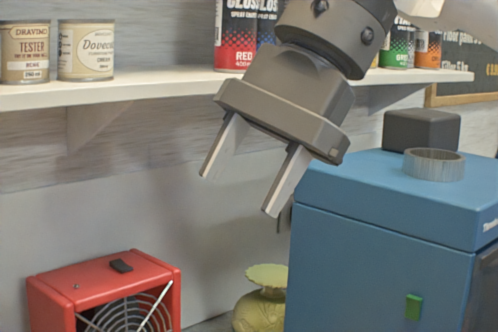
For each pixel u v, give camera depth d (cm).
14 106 61.1
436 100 174.0
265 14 96.5
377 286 82.3
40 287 81.2
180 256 114.4
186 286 117.0
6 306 89.3
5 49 66.3
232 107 50.0
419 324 77.9
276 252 134.8
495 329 103.1
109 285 83.6
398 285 79.8
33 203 90.1
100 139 98.3
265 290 117.8
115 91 70.0
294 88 48.4
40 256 92.6
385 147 101.9
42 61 68.8
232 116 50.7
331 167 88.5
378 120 156.7
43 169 91.6
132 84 71.6
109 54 73.2
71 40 70.5
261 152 124.9
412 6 54.2
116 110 82.2
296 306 93.8
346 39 47.2
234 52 90.2
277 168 129.5
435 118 95.9
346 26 47.1
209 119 114.7
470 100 192.2
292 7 49.3
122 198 102.3
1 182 86.7
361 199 82.6
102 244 101.0
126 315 85.1
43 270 93.4
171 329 92.5
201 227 116.9
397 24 121.3
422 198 75.6
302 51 48.3
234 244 124.5
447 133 99.3
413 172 84.4
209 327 119.8
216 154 50.7
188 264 116.3
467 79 137.1
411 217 77.1
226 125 50.7
